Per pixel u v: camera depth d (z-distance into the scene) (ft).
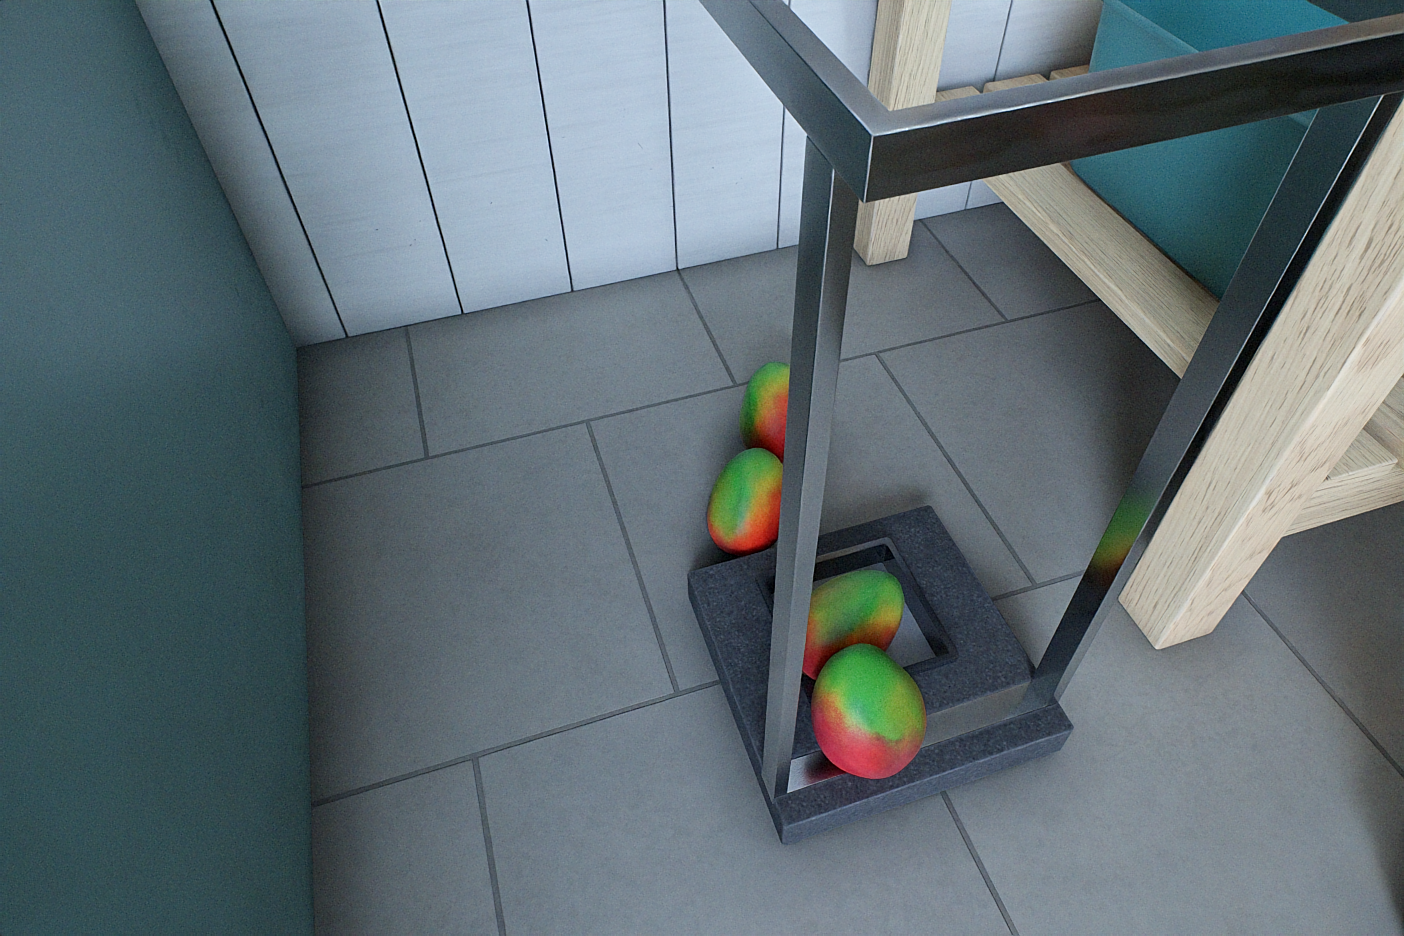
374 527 2.581
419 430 2.836
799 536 1.255
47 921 1.034
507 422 2.853
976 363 2.998
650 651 2.298
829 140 0.834
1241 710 2.167
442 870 1.953
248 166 2.639
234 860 1.568
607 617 2.368
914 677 2.098
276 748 1.912
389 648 2.318
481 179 2.884
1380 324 1.513
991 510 2.584
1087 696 2.197
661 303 3.239
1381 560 2.448
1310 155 1.103
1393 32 0.857
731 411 2.868
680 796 2.050
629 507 2.614
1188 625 2.216
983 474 2.675
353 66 2.537
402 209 2.873
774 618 1.505
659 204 3.148
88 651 1.261
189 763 1.486
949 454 2.730
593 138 2.903
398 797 2.061
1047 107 0.790
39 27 1.643
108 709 1.276
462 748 2.135
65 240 1.519
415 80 2.613
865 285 3.288
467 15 2.534
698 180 3.129
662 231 3.230
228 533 1.947
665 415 2.862
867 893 1.907
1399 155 1.410
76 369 1.439
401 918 1.891
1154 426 2.793
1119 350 3.028
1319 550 2.473
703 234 3.293
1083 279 2.472
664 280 3.329
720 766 2.095
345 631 2.354
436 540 2.546
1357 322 1.541
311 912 1.881
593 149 2.929
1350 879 1.914
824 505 2.606
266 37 2.422
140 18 2.276
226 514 1.964
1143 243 2.492
